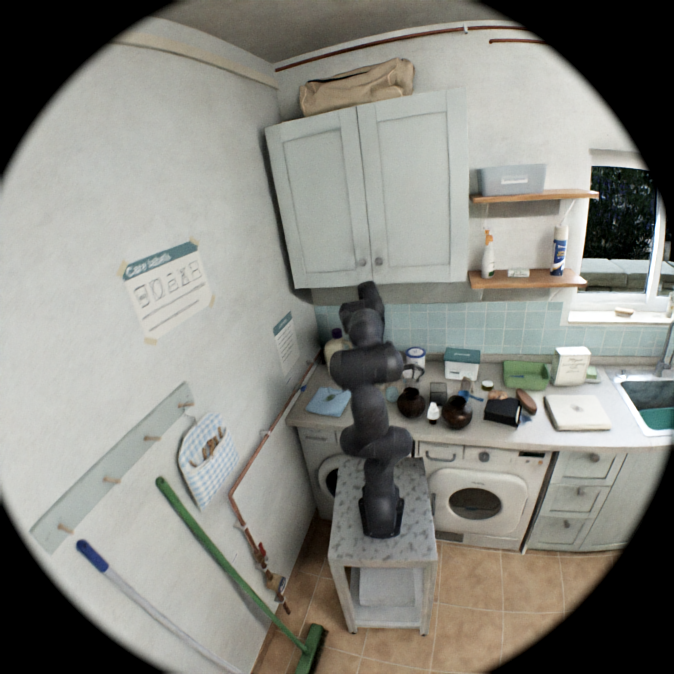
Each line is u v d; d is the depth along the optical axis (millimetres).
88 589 619
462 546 1718
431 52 1192
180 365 945
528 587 1434
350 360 894
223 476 1019
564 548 1448
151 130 803
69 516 593
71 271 630
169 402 881
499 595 1440
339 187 1289
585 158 1183
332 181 1286
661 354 1317
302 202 1365
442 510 1554
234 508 1125
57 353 605
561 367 1422
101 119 658
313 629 1377
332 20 1038
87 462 662
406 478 1332
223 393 1141
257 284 1346
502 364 1588
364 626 1355
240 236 1225
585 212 1400
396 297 1758
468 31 1105
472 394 1532
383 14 1024
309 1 871
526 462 1303
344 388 922
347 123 1159
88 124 629
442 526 1616
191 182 965
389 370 869
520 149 1260
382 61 1265
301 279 1530
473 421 1373
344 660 1311
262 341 1389
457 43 1144
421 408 1396
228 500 1164
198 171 992
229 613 1137
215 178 1073
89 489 645
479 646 1247
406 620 1322
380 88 1131
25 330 542
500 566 1571
